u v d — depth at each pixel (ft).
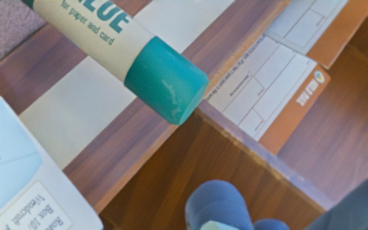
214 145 1.583
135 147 1.425
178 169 1.654
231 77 2.093
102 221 1.820
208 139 1.585
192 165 1.631
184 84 1.245
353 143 2.251
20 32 1.469
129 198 1.756
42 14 1.313
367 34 2.460
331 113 2.298
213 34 1.679
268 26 1.782
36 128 1.377
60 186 0.898
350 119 2.309
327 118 2.279
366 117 2.338
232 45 1.678
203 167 1.619
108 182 1.359
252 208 1.598
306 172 2.122
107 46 1.271
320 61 1.743
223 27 1.704
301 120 2.239
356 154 2.228
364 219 0.380
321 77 2.280
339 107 2.326
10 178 0.707
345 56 2.481
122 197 1.766
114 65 1.276
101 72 1.507
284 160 2.123
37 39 1.507
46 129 1.383
